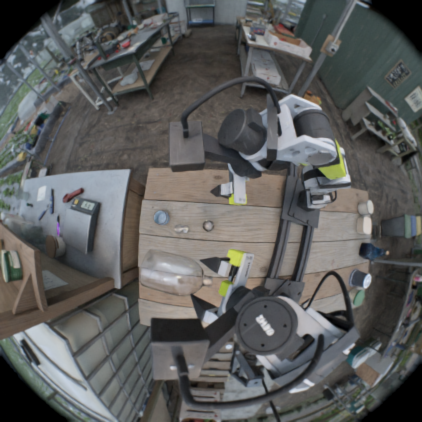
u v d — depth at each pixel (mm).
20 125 1974
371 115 1449
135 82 1440
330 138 131
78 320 278
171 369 71
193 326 98
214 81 1744
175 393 978
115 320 419
